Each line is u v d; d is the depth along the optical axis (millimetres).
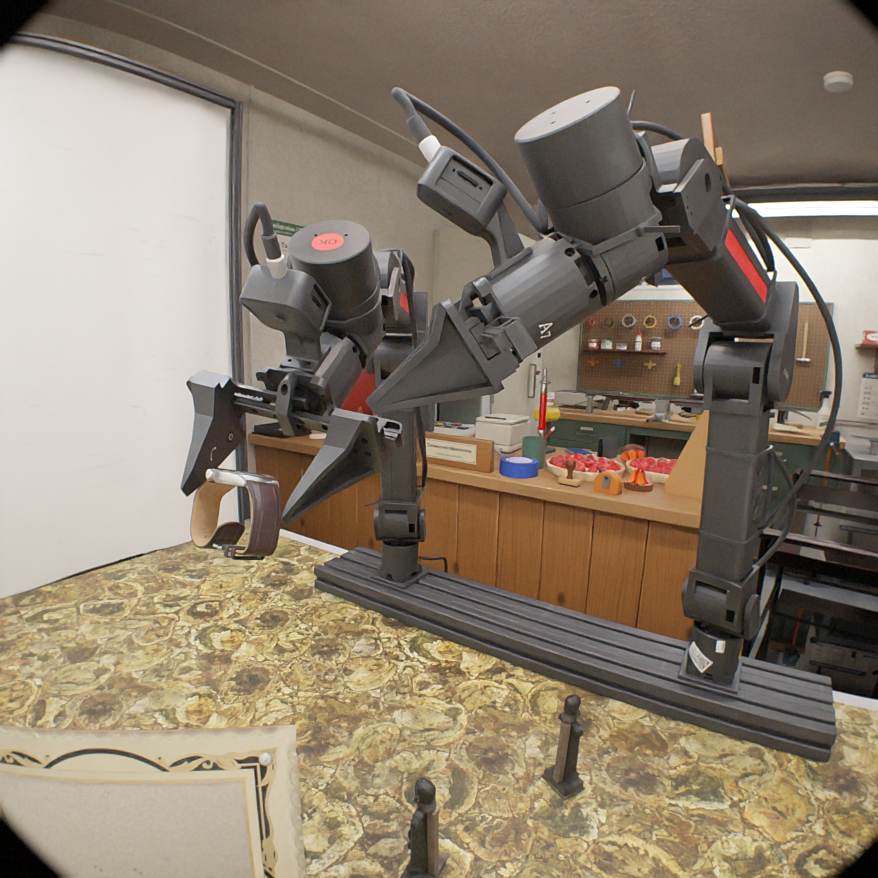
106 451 919
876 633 1953
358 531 1872
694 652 591
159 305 967
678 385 3711
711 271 390
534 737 551
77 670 615
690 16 1348
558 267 291
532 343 242
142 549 997
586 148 254
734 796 457
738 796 456
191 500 1071
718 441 519
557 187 274
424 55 1681
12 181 715
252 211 289
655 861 393
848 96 1649
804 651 1864
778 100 1791
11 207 722
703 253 365
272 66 1739
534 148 264
